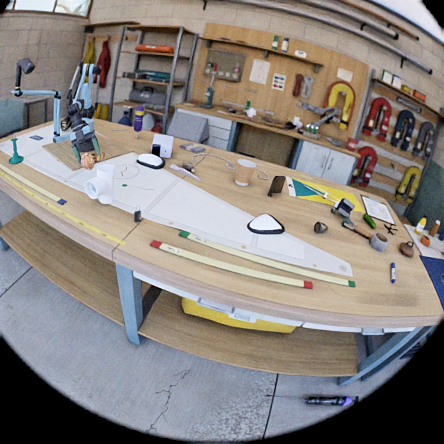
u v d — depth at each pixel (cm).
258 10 259.4
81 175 102.4
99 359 87.3
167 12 286.1
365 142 284.6
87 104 114.9
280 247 85.1
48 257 117.1
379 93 253.2
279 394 84.6
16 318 83.9
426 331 59.7
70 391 60.6
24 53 218.4
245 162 129.9
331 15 236.0
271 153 323.6
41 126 152.2
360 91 261.6
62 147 122.3
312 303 61.4
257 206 109.9
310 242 90.6
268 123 261.6
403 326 51.9
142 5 288.2
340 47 250.1
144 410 66.3
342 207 111.8
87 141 124.2
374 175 292.7
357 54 246.3
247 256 77.2
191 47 299.3
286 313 59.0
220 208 102.5
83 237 68.9
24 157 103.8
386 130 261.8
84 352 87.5
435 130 240.4
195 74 312.2
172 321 105.4
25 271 118.9
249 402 79.8
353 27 233.2
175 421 63.9
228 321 102.5
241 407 76.6
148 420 60.9
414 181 271.1
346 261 81.6
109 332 106.0
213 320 106.1
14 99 217.9
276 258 79.1
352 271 76.2
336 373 79.3
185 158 145.2
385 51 230.8
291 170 162.7
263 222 91.0
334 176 257.7
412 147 263.4
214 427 63.2
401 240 100.5
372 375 79.4
